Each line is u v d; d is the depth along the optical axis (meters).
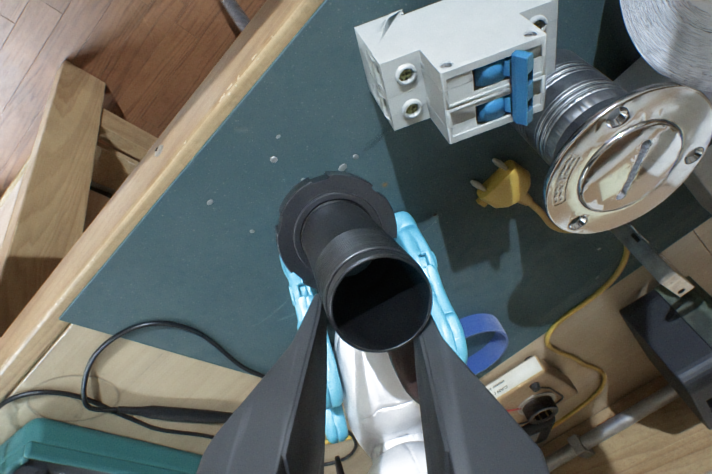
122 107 1.182
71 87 1.030
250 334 0.393
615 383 0.631
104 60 1.106
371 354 0.266
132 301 0.340
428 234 0.368
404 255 0.158
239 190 0.303
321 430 0.172
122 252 0.312
